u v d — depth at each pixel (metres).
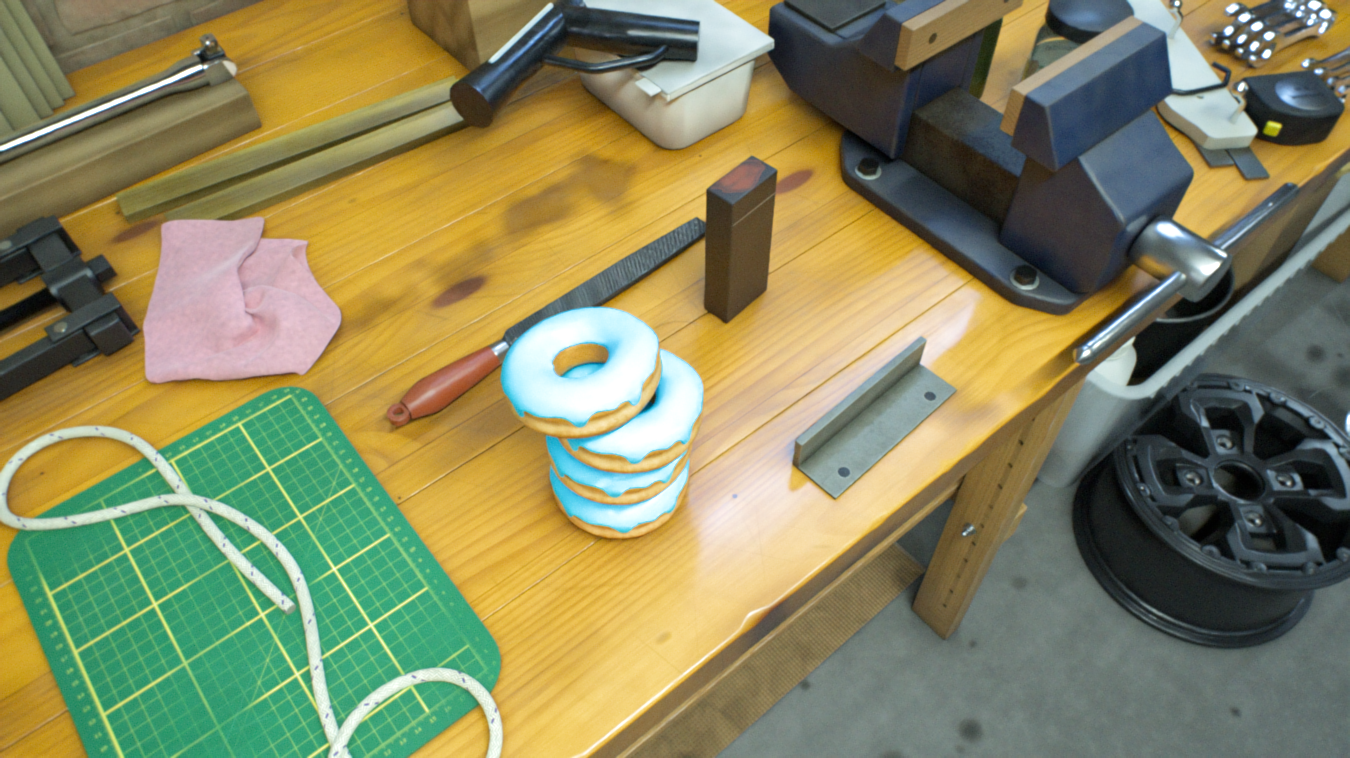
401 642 0.606
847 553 0.655
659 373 0.579
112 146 0.851
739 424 0.711
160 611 0.621
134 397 0.731
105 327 0.735
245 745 0.568
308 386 0.736
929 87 0.813
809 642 1.526
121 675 0.595
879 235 0.831
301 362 0.739
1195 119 0.895
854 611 1.555
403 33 1.025
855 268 0.807
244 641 0.608
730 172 0.692
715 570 0.638
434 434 0.708
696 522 0.661
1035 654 1.513
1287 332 1.912
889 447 0.693
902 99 0.801
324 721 0.569
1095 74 0.685
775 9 0.871
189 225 0.828
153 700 0.585
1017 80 0.964
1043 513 1.667
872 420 0.708
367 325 0.773
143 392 0.734
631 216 0.848
